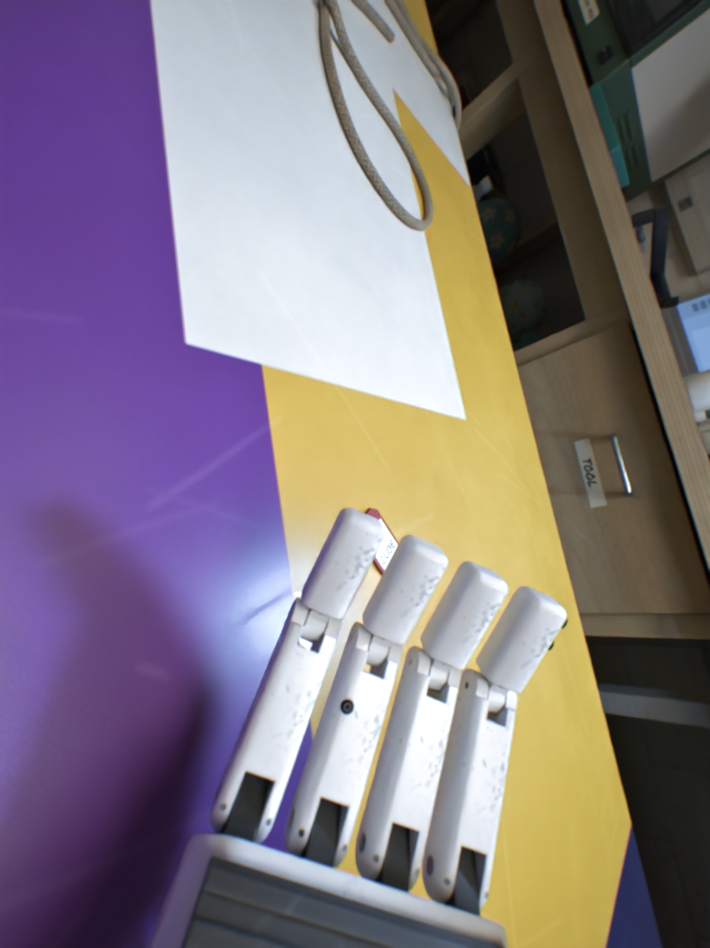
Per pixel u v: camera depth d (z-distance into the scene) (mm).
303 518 181
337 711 104
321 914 76
